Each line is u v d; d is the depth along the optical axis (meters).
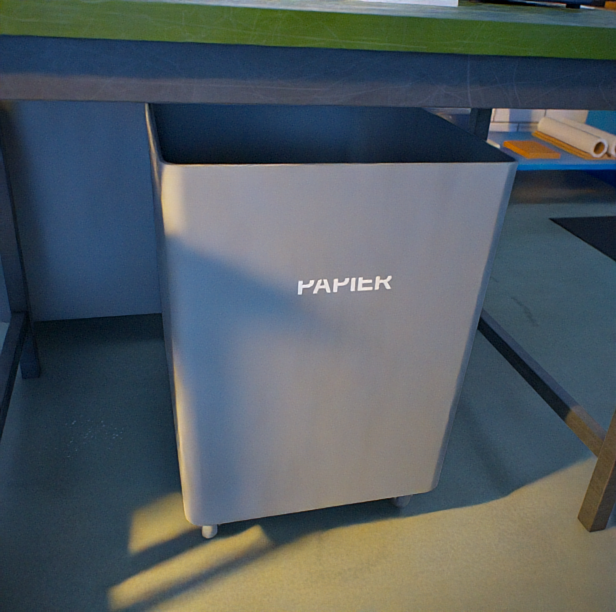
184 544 1.182
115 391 1.571
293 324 0.930
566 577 1.175
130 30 0.631
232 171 0.795
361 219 0.875
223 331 0.905
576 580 1.171
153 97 0.689
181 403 0.961
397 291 0.949
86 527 1.200
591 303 2.183
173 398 1.169
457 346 1.033
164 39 0.642
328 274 0.904
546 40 0.748
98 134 1.446
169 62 0.677
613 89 0.830
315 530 1.232
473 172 0.884
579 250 2.604
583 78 0.811
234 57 0.691
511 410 1.615
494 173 0.894
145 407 1.525
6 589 1.075
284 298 0.904
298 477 1.084
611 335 1.995
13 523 1.197
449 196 0.893
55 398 1.531
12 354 1.343
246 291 0.883
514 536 1.253
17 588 1.078
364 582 1.136
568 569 1.192
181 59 0.678
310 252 0.879
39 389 1.558
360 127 1.516
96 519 1.219
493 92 0.788
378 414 1.061
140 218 1.566
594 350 1.906
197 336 0.898
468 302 0.994
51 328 1.806
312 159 1.539
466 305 0.996
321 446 1.062
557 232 2.771
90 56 0.655
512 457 1.458
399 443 1.107
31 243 1.526
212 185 0.797
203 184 0.793
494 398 1.656
